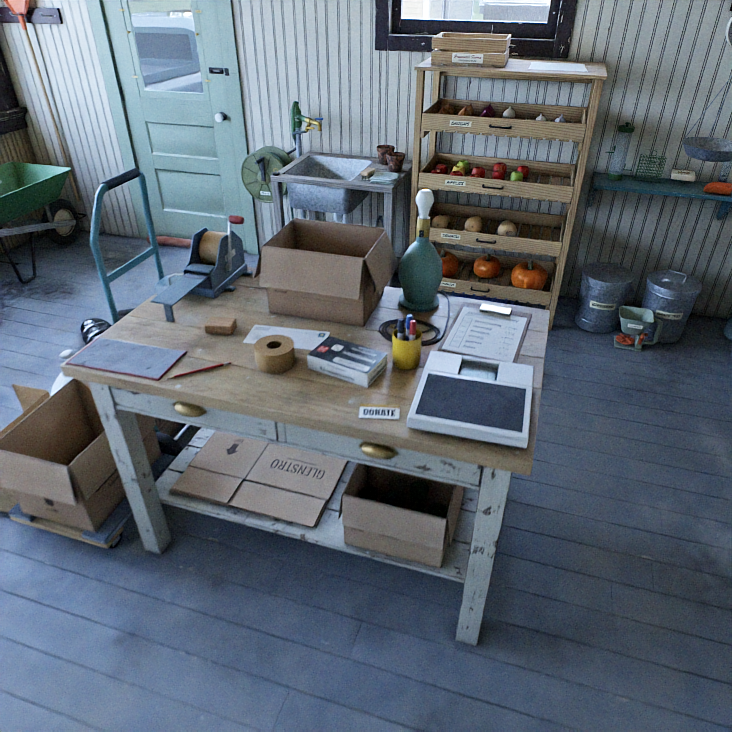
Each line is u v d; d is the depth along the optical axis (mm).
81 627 1874
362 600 1958
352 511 1766
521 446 1324
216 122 3842
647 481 2414
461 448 1349
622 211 3379
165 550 2124
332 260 1689
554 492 2363
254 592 1982
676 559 2095
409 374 1593
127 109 3986
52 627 1874
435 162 3474
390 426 1413
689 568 2063
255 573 2044
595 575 2040
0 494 2199
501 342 1720
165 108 3897
